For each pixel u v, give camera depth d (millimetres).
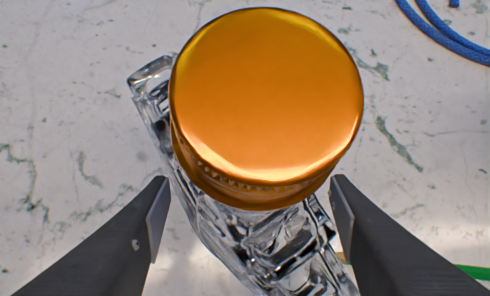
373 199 233
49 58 246
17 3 255
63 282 83
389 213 232
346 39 261
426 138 246
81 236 219
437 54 262
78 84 243
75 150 232
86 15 256
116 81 245
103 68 246
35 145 231
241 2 264
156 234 118
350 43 261
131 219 108
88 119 237
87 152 232
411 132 246
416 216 232
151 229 112
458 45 258
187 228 223
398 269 86
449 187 238
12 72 243
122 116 239
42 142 232
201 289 215
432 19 264
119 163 231
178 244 221
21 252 215
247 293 216
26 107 237
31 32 250
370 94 251
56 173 228
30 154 230
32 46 248
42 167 228
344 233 116
